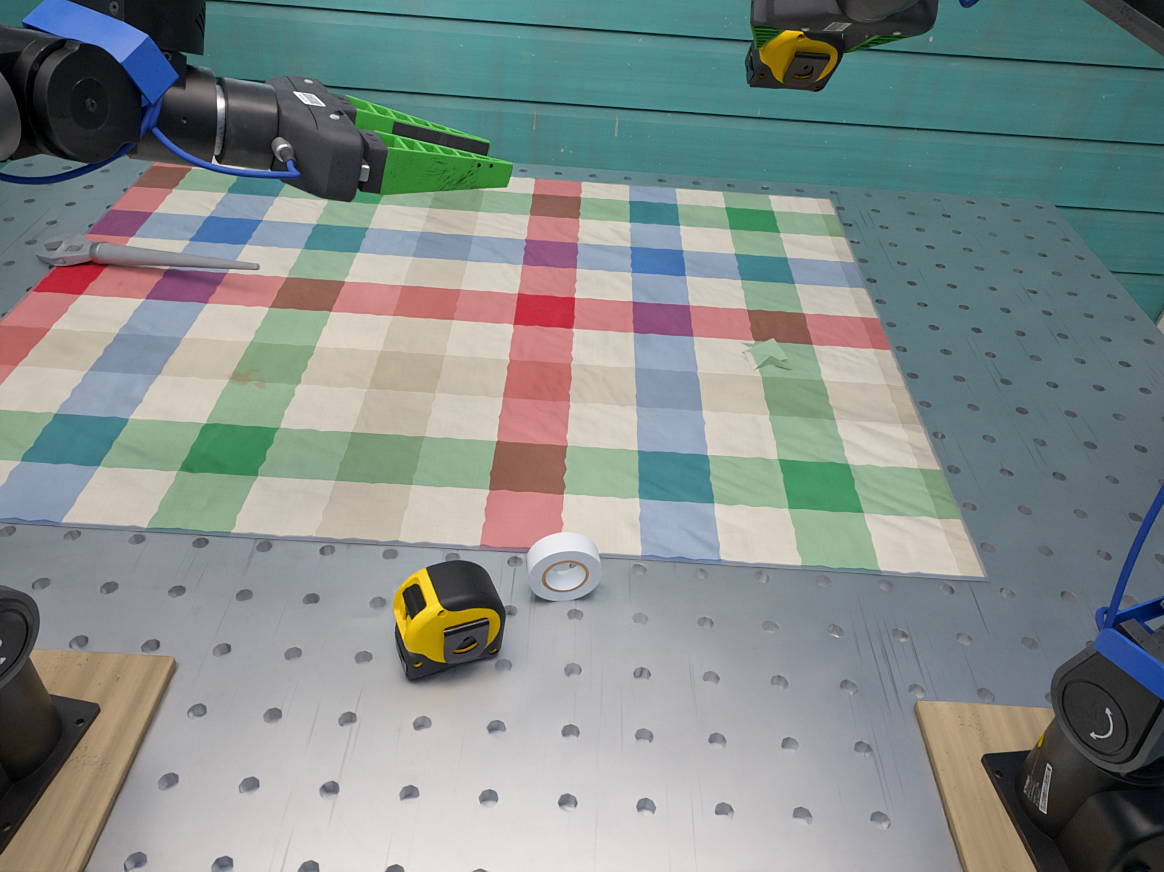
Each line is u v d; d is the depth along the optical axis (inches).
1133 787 20.49
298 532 29.44
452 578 24.67
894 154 61.73
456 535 29.79
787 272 44.89
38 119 17.64
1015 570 30.29
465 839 22.12
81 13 19.23
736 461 33.59
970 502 32.75
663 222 48.20
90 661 24.85
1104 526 32.24
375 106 25.59
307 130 21.67
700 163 62.33
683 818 22.89
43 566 27.74
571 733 25.01
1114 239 65.46
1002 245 48.76
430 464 32.36
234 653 25.78
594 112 60.36
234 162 22.41
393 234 45.23
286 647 26.04
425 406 34.88
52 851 20.94
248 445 32.51
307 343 37.57
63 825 21.40
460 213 47.46
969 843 22.51
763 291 43.31
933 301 43.69
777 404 36.47
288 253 43.11
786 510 31.74
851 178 62.85
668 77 58.74
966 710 25.48
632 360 38.18
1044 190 63.20
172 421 33.24
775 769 24.10
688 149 61.72
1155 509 16.88
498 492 31.49
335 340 37.87
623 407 35.65
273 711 24.63
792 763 24.27
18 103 17.43
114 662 24.87
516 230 46.42
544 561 26.76
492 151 62.03
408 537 29.58
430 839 22.06
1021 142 61.21
